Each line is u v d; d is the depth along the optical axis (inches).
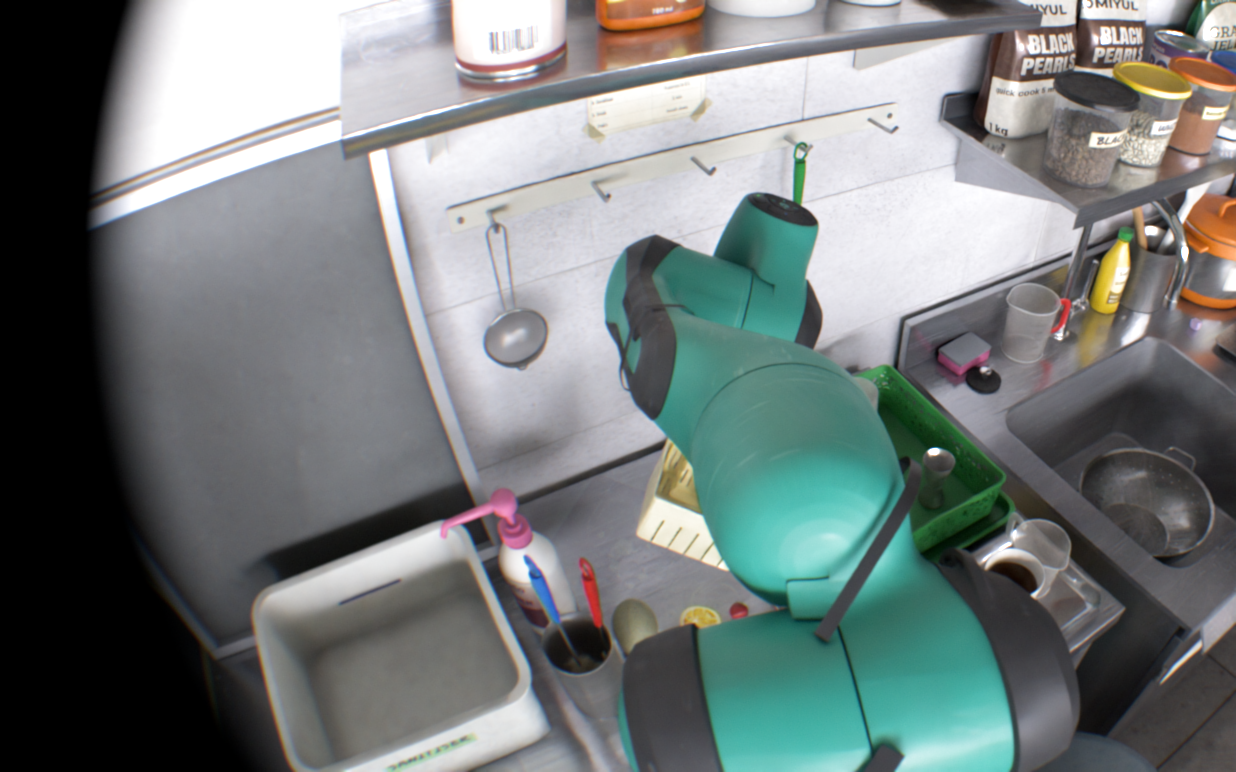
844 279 49.41
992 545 43.03
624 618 32.77
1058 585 42.28
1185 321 67.74
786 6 28.36
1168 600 43.91
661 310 19.52
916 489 14.24
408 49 21.88
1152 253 64.32
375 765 20.30
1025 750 12.31
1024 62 43.25
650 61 23.39
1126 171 45.53
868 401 17.05
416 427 30.16
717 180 38.86
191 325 19.96
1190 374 63.85
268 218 21.81
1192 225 67.87
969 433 52.95
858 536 13.27
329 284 24.87
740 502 12.98
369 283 26.34
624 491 41.43
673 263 23.83
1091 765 43.57
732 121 37.60
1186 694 70.27
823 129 41.38
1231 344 64.97
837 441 13.91
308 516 26.56
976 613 13.29
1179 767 63.22
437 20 24.25
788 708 11.21
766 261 25.95
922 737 11.62
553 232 33.46
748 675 11.52
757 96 37.84
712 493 13.70
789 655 11.95
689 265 24.21
